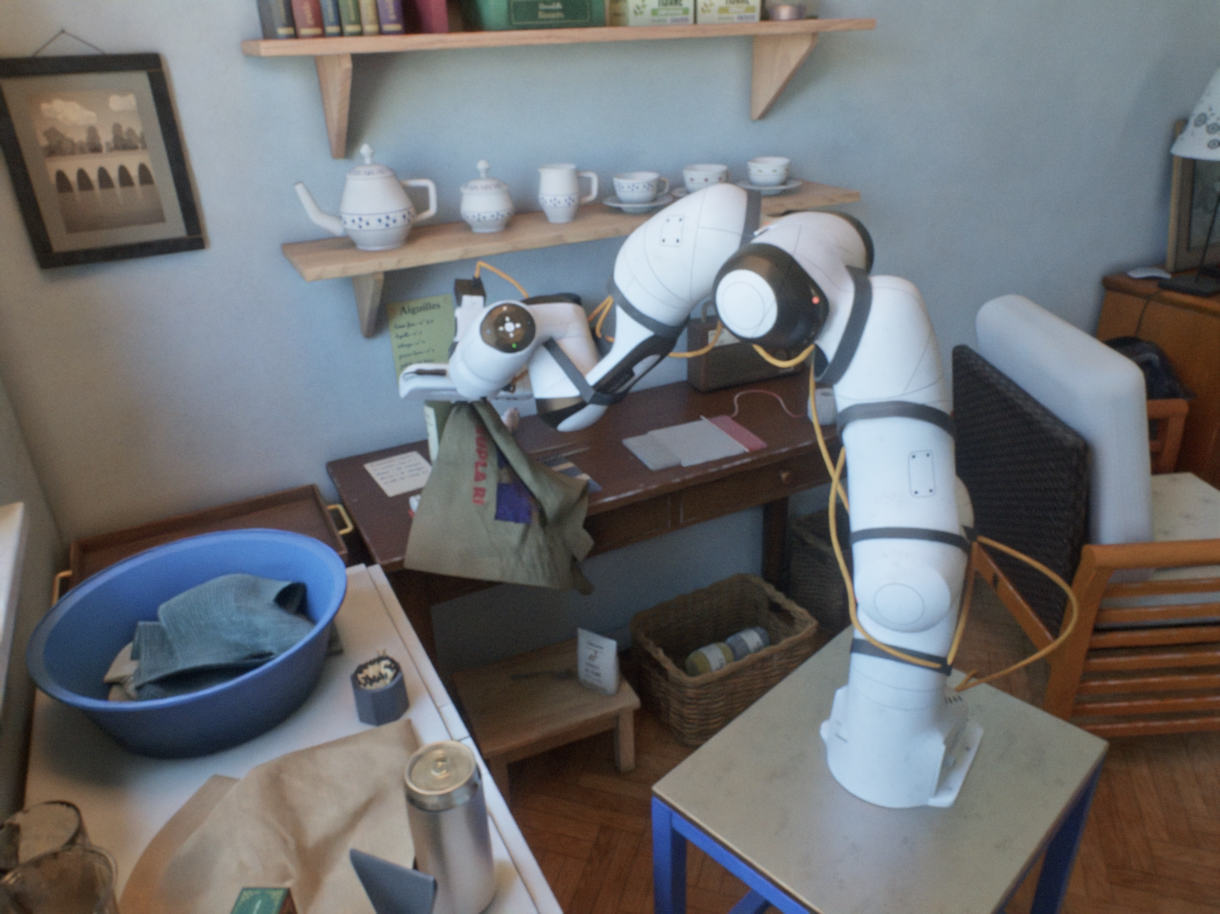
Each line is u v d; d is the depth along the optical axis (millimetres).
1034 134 2294
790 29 1599
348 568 1300
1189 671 2161
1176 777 1867
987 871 987
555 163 1718
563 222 1629
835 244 898
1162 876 1656
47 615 1015
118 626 1089
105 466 1545
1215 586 1645
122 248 1414
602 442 1756
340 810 872
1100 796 1828
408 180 1493
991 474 1908
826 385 1988
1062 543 1632
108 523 1584
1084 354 1579
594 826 1800
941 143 2158
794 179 1854
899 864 999
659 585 2284
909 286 867
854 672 1058
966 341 2479
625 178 1718
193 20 1359
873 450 901
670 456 1666
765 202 1743
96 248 1398
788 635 2335
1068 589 1017
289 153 1492
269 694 960
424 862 748
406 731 971
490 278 1746
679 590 2325
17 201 1342
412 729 981
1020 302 1848
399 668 1016
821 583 2303
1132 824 1763
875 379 870
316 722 1012
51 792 930
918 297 865
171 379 1542
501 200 1551
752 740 1177
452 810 717
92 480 1544
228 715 937
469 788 726
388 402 1745
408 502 1558
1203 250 2454
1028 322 1759
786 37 1722
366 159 1446
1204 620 1728
